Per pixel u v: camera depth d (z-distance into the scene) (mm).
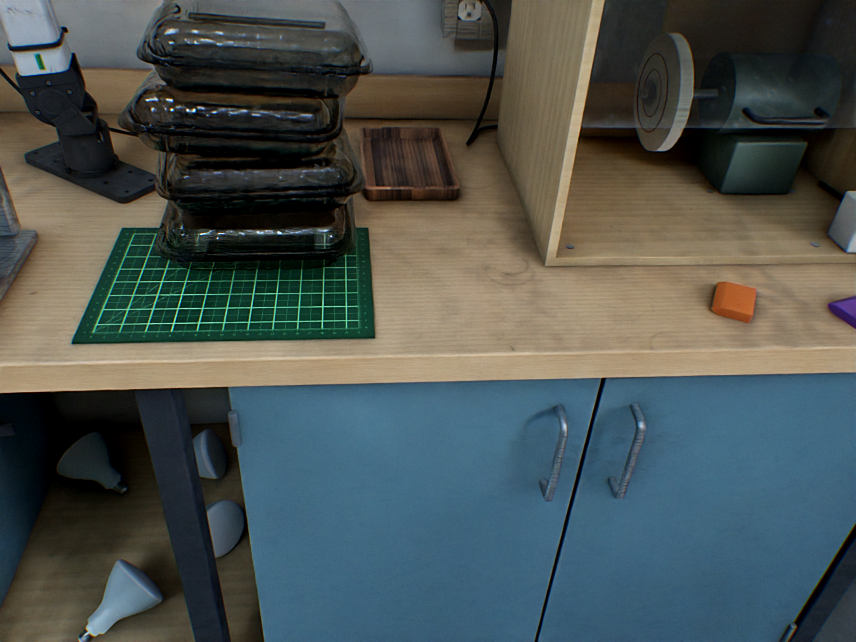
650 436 917
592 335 804
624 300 859
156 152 1097
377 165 1092
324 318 798
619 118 1173
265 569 1011
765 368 818
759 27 1107
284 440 865
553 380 845
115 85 1163
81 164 993
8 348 742
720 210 1014
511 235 961
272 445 868
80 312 792
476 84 1212
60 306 799
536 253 930
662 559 1079
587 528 1019
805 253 935
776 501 1018
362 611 1093
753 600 1167
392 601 1084
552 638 1186
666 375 812
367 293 838
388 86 1201
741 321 837
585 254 909
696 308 853
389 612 1101
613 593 1123
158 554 1368
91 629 1224
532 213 961
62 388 748
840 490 1015
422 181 1059
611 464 942
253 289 834
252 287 837
